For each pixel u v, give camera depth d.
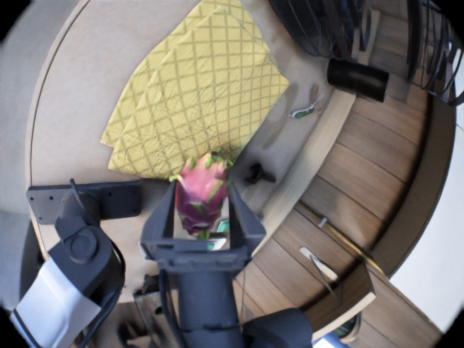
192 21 0.131
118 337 0.622
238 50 0.188
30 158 0.082
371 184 0.356
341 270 0.352
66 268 0.065
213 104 0.220
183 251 0.110
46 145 0.097
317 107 0.437
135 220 0.248
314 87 0.352
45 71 0.056
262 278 0.519
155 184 0.241
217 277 0.117
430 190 0.141
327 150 0.453
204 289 0.105
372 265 0.282
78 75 0.092
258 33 0.188
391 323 0.148
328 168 0.461
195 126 0.223
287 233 0.507
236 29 0.163
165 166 0.224
